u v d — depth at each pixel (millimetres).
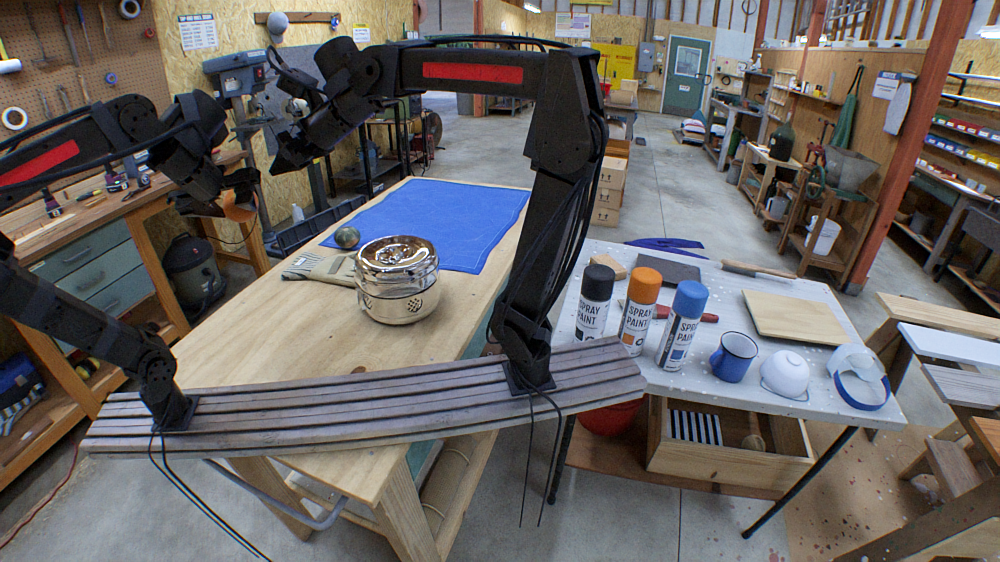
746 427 1204
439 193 1379
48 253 1041
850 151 2218
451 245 1047
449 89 394
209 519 1093
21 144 1155
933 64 1432
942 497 1030
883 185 1981
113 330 370
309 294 849
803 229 2937
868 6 4027
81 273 1211
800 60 3286
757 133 4695
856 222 2303
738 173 4252
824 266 2377
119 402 500
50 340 1103
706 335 893
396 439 530
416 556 711
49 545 840
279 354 682
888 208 1960
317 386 578
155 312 1842
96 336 350
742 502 1206
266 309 797
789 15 6917
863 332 2000
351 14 3369
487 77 368
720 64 8109
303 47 2931
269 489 923
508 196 1353
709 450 971
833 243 2621
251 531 1089
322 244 1054
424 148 4413
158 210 1567
